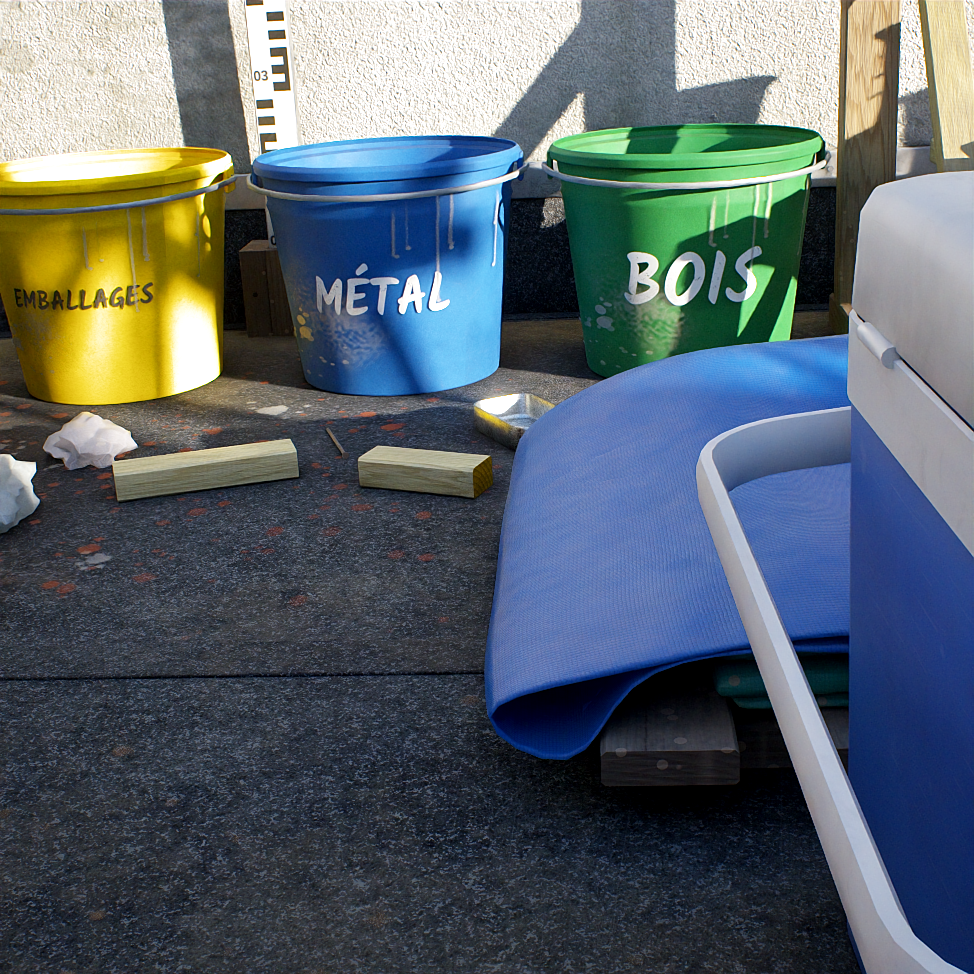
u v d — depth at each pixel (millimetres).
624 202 1479
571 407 1113
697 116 1820
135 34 1830
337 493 1282
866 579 582
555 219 1868
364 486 1293
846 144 1636
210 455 1314
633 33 1793
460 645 975
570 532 925
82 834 782
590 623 795
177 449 1427
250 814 794
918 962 294
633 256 1498
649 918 690
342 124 1851
